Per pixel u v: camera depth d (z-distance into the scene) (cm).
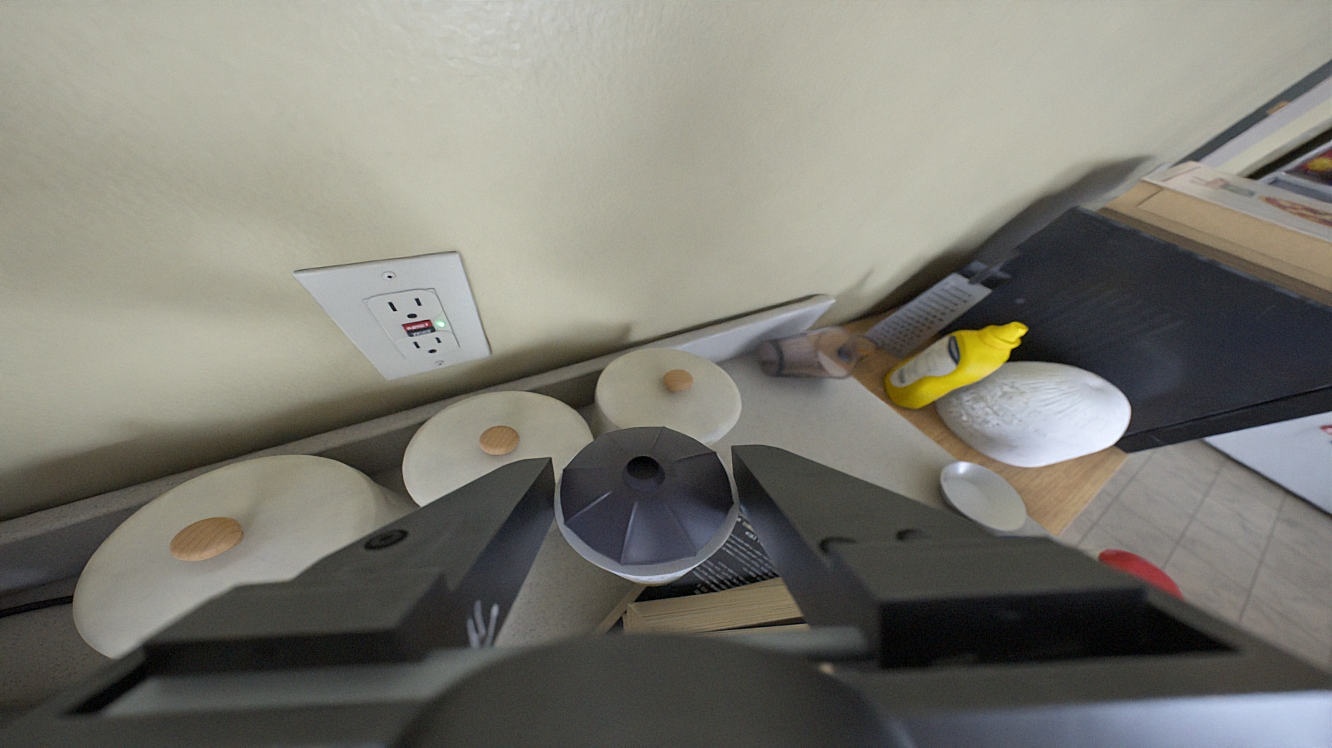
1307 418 155.0
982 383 52.6
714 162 22.2
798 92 20.6
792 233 33.5
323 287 17.7
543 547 31.5
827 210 32.7
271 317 18.2
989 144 35.5
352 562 7.5
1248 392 44.8
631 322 34.5
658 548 10.5
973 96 27.9
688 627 16.8
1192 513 153.5
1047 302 55.7
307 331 19.8
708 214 26.1
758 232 30.9
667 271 29.9
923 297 57.6
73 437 19.1
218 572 16.5
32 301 13.6
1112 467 55.5
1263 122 132.1
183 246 14.2
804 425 44.7
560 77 14.9
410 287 19.8
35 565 22.9
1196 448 181.0
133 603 15.6
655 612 18.5
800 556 7.6
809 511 8.3
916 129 28.3
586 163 18.6
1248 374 44.3
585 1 13.2
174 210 13.1
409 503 27.5
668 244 27.0
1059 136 41.0
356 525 18.9
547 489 12.4
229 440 24.4
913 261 56.8
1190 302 45.4
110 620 15.2
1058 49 27.6
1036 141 39.5
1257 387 44.2
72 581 25.6
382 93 12.9
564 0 12.9
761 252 34.0
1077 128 41.3
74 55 9.6
